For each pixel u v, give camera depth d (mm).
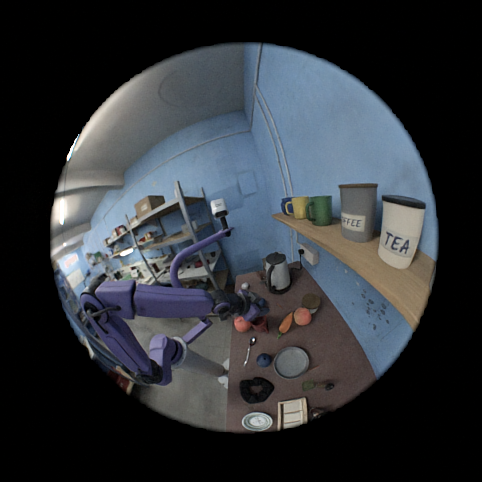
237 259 1642
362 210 127
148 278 1104
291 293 543
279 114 367
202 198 1239
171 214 1385
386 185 96
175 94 350
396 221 54
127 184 1148
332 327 279
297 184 542
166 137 959
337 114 115
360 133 95
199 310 179
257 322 430
